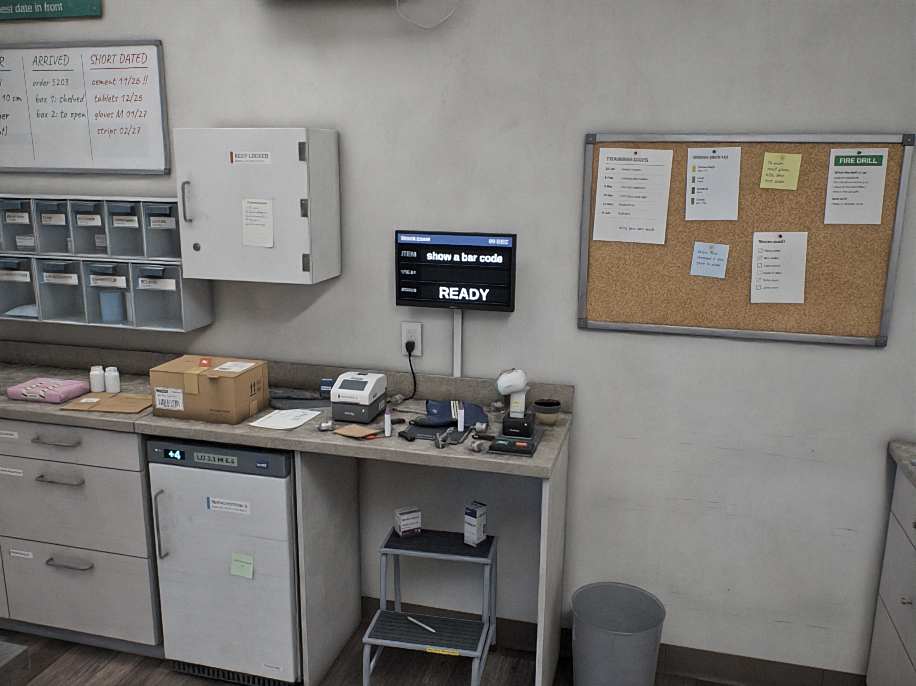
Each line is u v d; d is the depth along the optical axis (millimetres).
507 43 2429
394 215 2642
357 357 2792
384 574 2648
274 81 2649
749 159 2310
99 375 2781
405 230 2571
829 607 2551
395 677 2699
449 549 2629
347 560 2838
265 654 2567
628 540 2679
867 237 2275
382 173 2621
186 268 2608
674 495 2603
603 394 2591
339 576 2775
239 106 2701
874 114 2215
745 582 2605
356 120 2605
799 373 2418
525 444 2251
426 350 2718
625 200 2425
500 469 2201
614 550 2700
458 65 2481
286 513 2431
